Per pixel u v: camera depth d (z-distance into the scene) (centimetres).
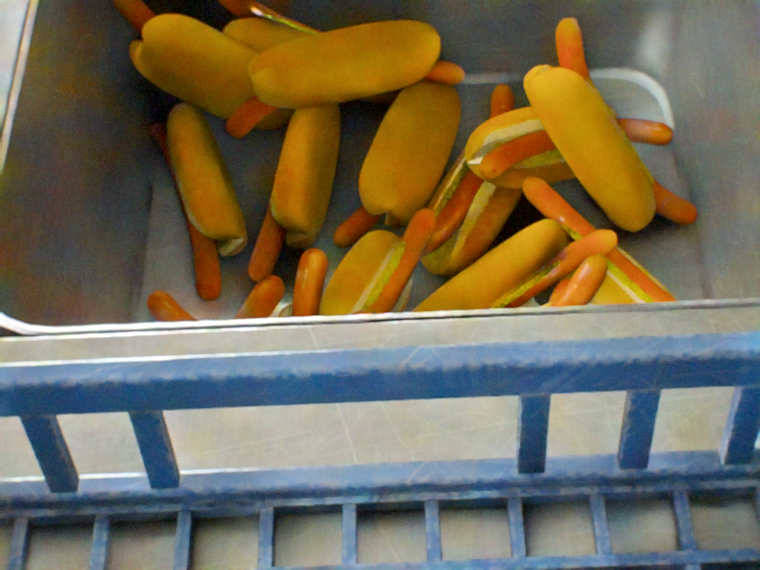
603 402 62.8
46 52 84.1
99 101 96.8
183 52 103.0
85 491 58.7
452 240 102.8
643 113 113.4
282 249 105.7
